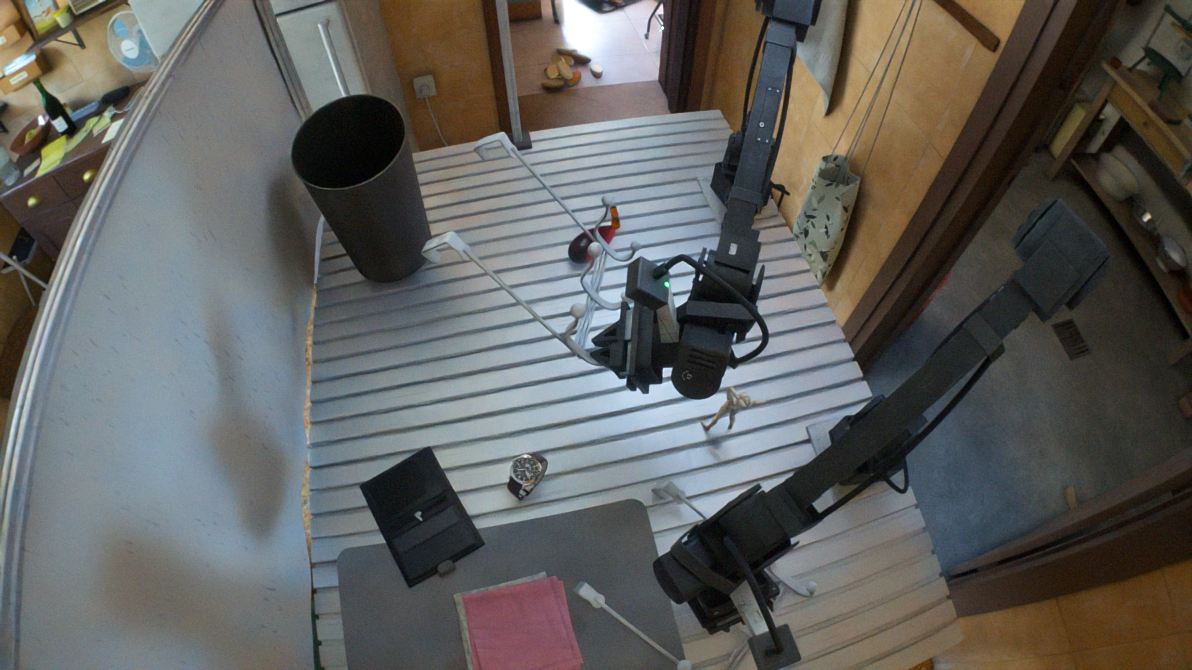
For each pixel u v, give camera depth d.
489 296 1.017
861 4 1.269
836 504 0.507
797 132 1.820
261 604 0.584
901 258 1.385
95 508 0.347
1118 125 2.259
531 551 0.775
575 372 0.934
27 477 0.258
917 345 1.992
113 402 0.411
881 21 1.214
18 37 1.198
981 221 1.172
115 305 0.431
